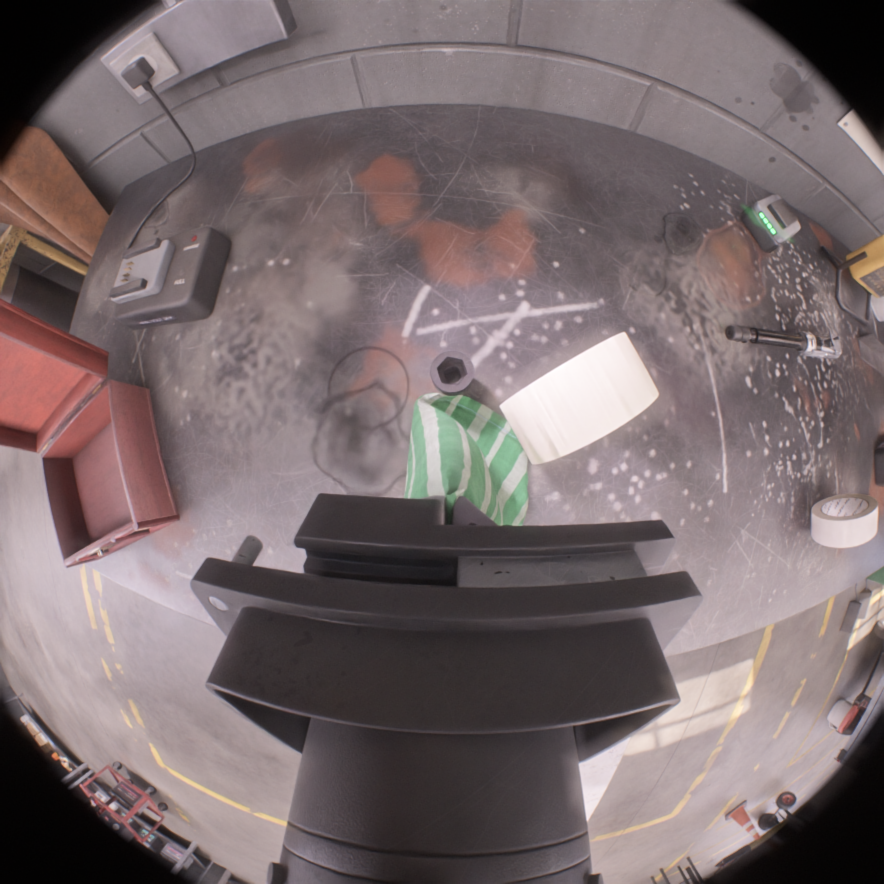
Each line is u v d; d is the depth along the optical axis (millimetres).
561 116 329
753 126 215
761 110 178
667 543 65
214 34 133
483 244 316
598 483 297
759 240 299
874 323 293
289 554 300
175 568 302
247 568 56
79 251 383
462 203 320
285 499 304
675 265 309
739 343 301
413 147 329
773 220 262
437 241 317
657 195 317
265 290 320
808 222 311
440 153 327
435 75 286
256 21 138
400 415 306
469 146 327
